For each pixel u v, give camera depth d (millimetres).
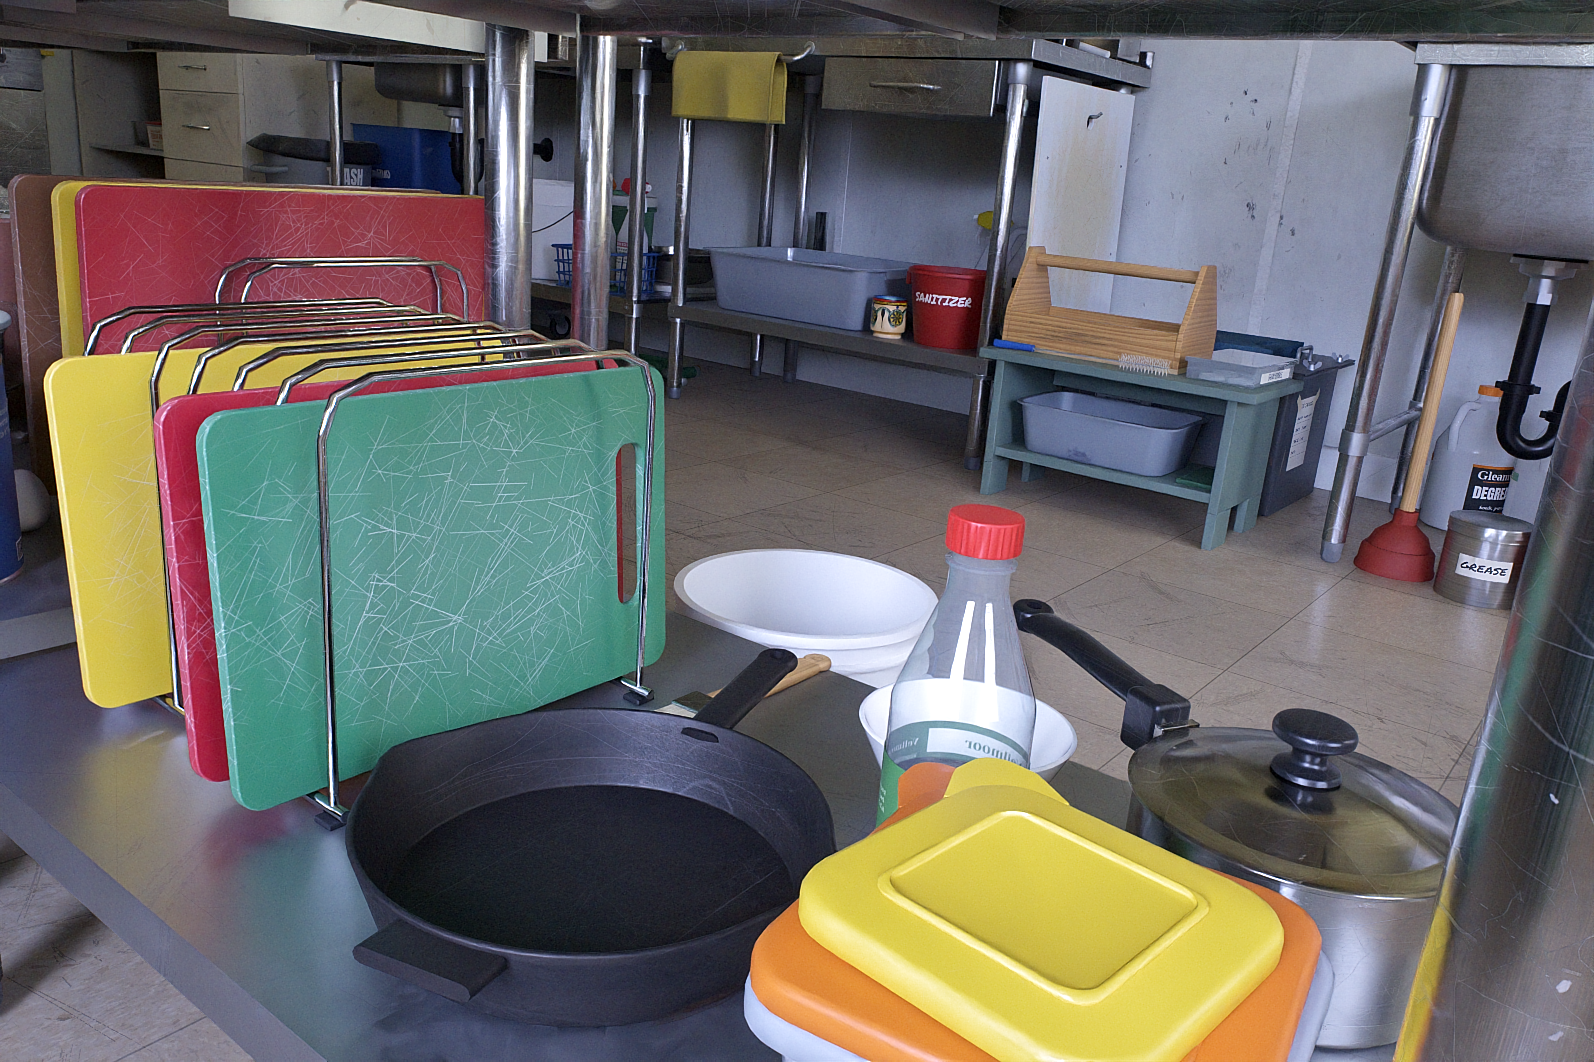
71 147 4983
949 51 2539
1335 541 2207
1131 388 2536
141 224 1044
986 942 382
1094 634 1788
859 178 3457
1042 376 2594
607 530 840
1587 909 202
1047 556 2145
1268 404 2325
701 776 732
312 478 658
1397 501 2624
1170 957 383
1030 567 2076
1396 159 2620
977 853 432
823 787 769
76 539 734
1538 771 204
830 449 2823
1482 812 216
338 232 1189
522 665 800
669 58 2937
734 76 2800
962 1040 359
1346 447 2161
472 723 775
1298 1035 394
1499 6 606
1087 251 2810
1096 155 2746
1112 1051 339
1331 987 423
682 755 737
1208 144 2853
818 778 780
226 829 672
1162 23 728
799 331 2949
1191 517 2483
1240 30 702
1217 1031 372
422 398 704
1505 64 1910
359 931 595
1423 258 2623
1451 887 224
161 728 776
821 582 1272
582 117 1264
